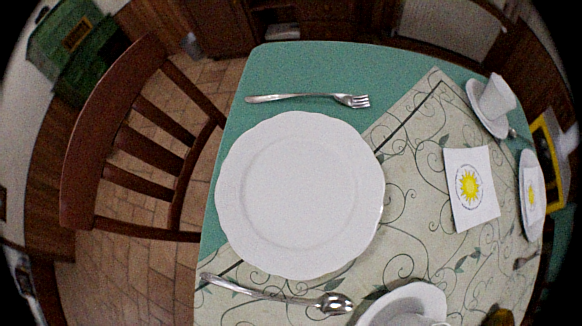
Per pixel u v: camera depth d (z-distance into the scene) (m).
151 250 1.005
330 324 0.170
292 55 0.324
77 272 1.028
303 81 0.296
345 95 0.264
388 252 0.190
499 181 0.172
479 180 0.184
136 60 0.240
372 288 0.178
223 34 1.178
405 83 0.265
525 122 0.175
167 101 1.457
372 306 0.153
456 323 0.117
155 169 1.218
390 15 1.088
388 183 0.218
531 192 0.125
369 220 0.192
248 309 0.192
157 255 0.987
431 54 1.181
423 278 0.166
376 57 0.294
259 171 0.246
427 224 0.189
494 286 0.112
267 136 0.252
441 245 0.175
